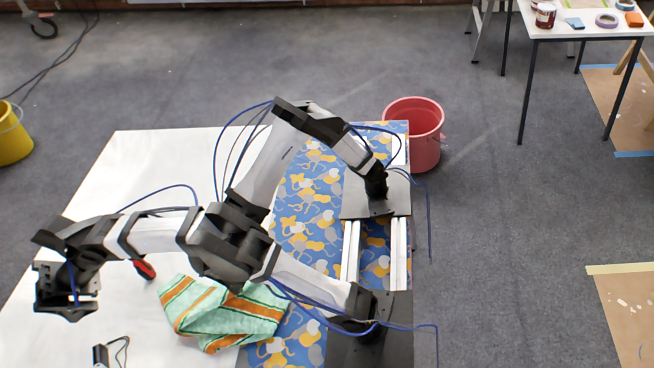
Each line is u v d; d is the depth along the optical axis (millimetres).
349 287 932
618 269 2090
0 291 1971
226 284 1045
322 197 1362
